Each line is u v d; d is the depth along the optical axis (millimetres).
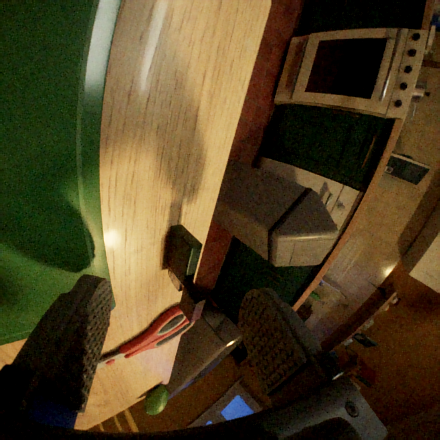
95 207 72
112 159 72
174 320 186
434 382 644
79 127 52
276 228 694
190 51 67
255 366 69
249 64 92
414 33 377
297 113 1005
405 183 920
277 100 1068
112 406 223
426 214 826
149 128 77
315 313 1549
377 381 1013
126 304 124
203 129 98
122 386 201
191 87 79
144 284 128
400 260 983
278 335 62
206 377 1526
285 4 733
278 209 764
